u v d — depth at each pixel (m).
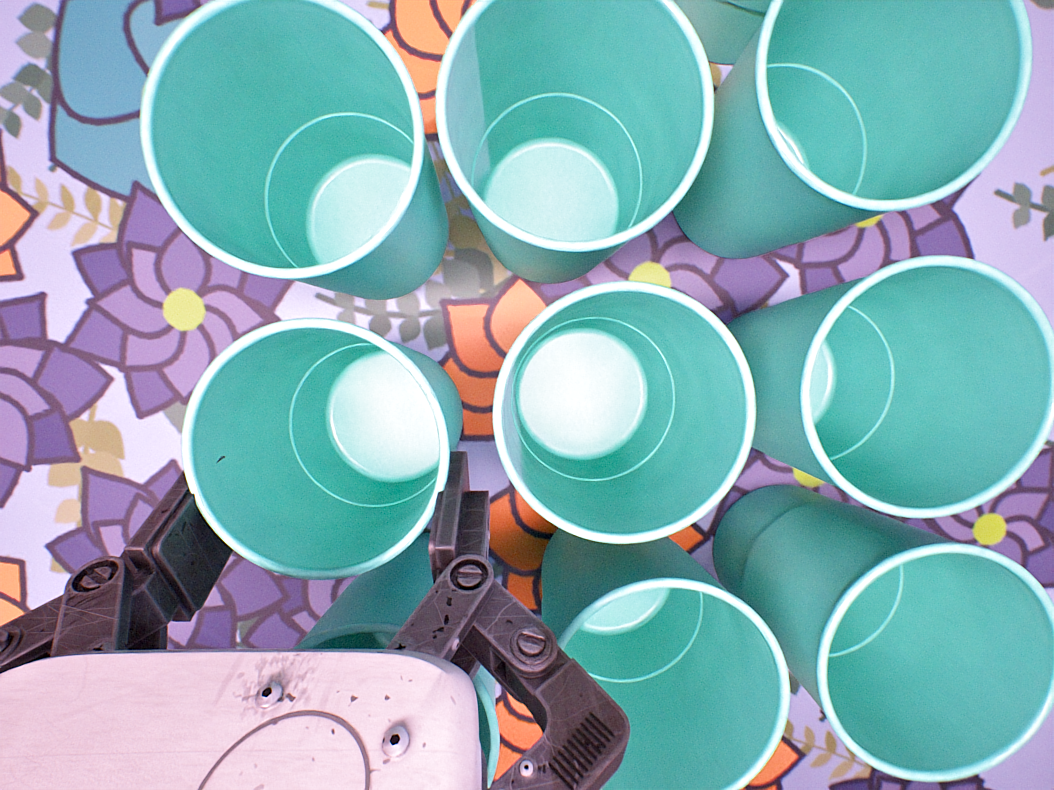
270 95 0.172
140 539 0.131
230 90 0.159
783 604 0.181
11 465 0.243
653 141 0.181
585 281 0.240
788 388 0.157
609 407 0.243
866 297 0.191
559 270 0.190
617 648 0.240
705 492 0.154
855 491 0.150
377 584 0.185
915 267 0.145
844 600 0.153
